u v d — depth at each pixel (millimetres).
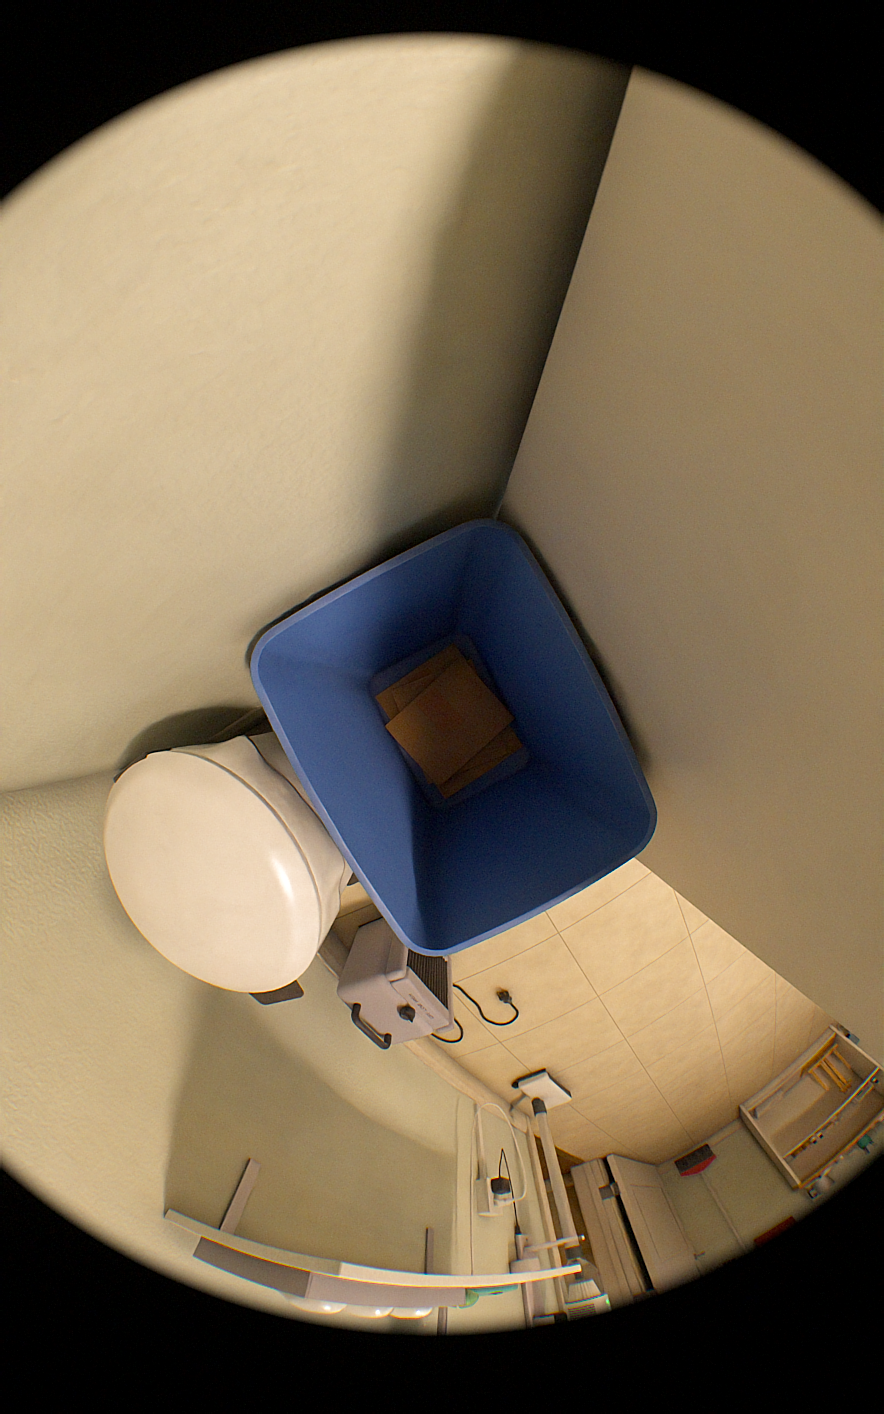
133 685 282
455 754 712
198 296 60
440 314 120
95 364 57
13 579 98
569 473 217
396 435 203
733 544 127
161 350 72
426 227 68
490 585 460
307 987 536
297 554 277
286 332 97
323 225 55
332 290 86
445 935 340
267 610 336
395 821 487
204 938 262
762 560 115
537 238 81
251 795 297
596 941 720
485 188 51
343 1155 242
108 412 78
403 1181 239
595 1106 684
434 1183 261
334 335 110
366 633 473
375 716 693
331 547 299
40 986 134
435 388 175
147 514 141
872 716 79
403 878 400
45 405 53
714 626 168
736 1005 693
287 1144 208
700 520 139
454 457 261
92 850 321
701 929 714
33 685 166
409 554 331
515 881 381
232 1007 361
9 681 140
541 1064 703
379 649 584
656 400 116
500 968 721
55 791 304
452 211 62
